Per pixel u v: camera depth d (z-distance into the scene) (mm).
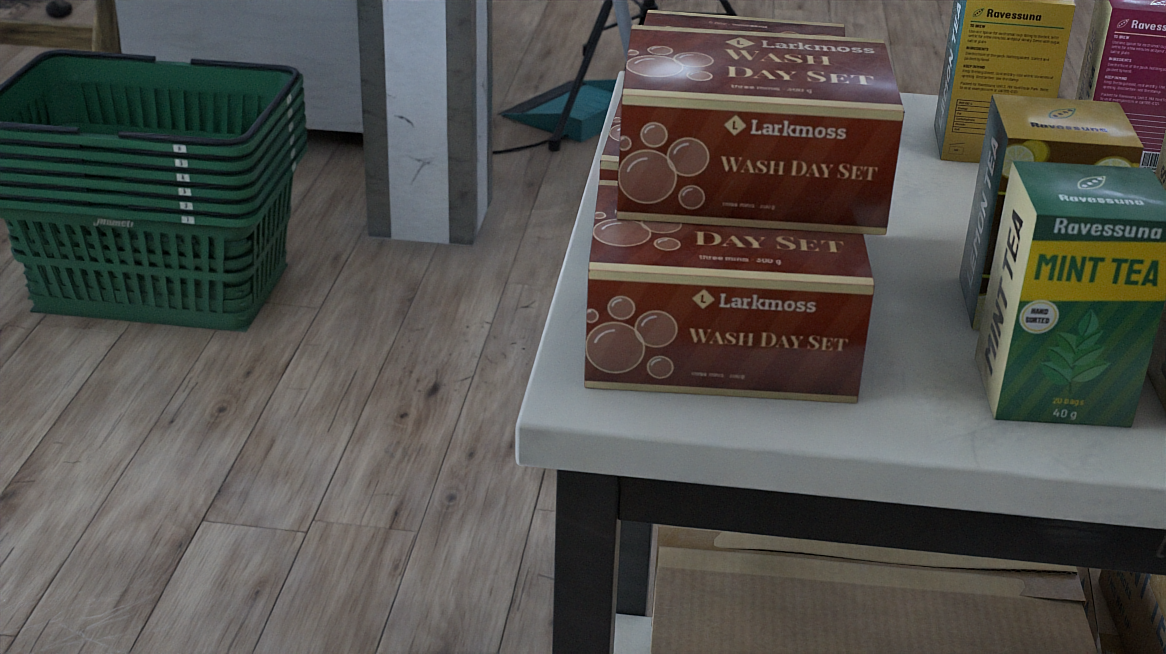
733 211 819
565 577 859
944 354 858
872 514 816
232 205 2105
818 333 789
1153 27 1021
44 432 2023
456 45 2344
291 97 2243
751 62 835
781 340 792
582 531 840
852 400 809
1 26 2927
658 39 862
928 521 814
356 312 2324
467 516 1895
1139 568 812
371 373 2175
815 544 1143
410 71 2378
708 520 833
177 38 2721
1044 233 742
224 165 2073
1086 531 804
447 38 2340
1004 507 772
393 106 2413
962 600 1093
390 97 2406
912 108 1177
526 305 2359
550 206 2664
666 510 833
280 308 2328
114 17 2883
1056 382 786
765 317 786
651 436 779
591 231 977
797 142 795
